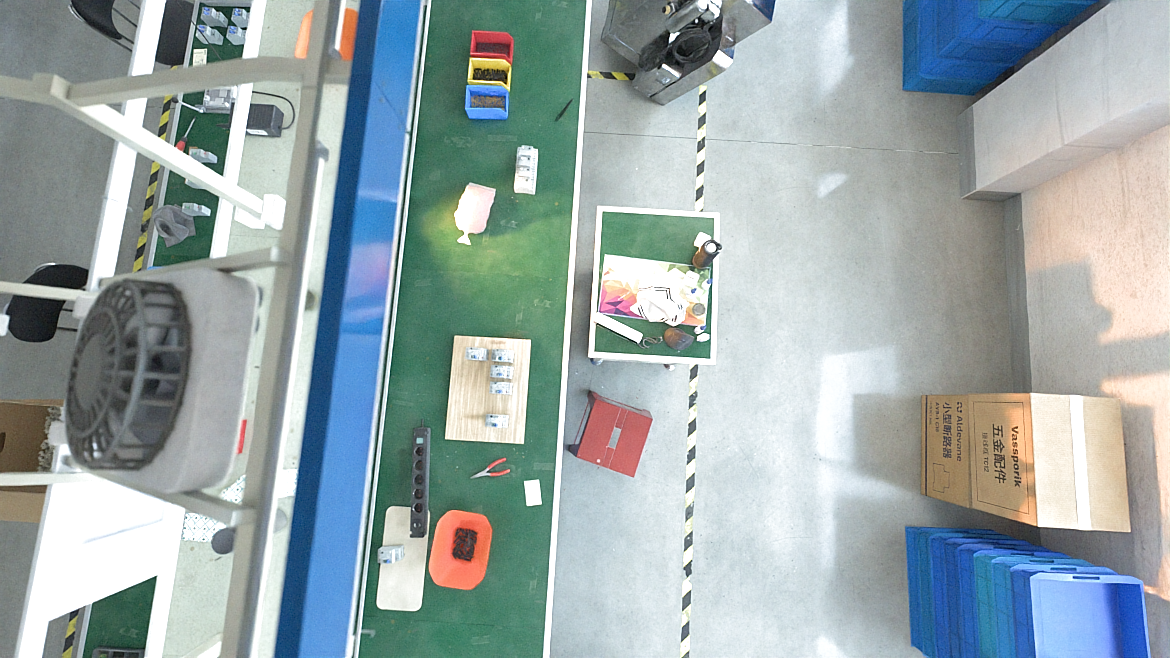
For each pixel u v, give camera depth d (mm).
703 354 2001
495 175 2101
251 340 833
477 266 2049
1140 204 2146
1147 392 2076
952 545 2312
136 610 1876
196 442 763
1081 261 2388
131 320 944
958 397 2451
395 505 1925
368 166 786
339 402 739
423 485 1892
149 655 1298
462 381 1970
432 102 2144
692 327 2015
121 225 1148
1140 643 1883
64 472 1050
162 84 906
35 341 2062
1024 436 2065
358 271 774
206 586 1566
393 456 1949
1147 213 2116
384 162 845
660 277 2041
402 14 882
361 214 772
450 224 2073
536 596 1881
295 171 803
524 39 2182
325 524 719
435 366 1995
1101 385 2261
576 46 2178
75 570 1094
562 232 2068
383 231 858
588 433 2245
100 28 2210
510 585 1887
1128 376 2151
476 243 2062
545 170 2103
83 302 939
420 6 966
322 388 717
